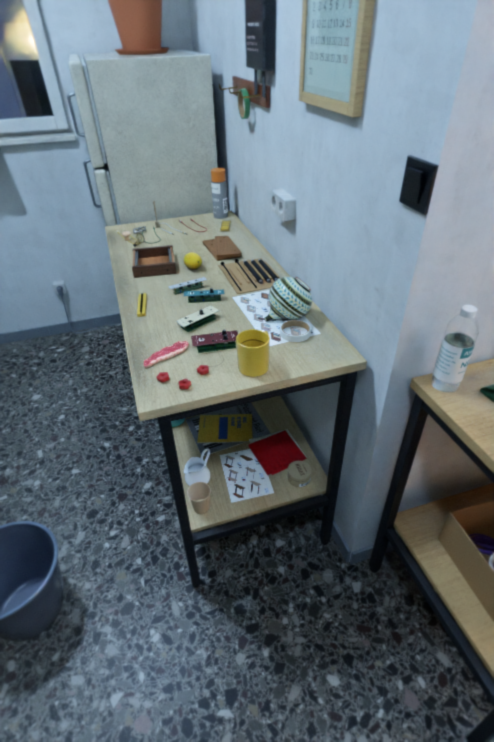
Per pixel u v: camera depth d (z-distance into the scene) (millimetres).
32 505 1822
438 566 1270
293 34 1180
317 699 1279
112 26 2063
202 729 1233
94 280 2728
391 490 1293
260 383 1065
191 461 1482
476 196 835
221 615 1463
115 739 1223
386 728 1226
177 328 1271
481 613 1169
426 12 733
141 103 1773
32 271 2585
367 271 1064
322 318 1293
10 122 2163
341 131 1049
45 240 2508
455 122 735
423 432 1251
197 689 1305
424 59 756
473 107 730
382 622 1435
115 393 2368
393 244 942
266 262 1585
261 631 1422
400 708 1259
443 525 1371
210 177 2018
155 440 2089
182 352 1176
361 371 1199
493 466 866
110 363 2583
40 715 1271
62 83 2127
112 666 1358
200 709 1268
